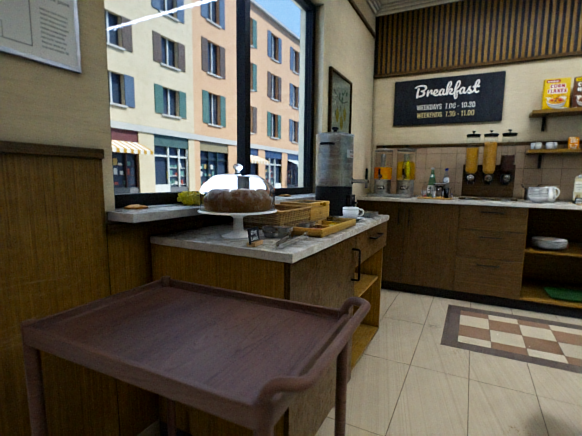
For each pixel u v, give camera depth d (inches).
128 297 38.50
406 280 123.56
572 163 119.15
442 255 117.12
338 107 110.83
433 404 63.03
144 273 48.50
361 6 125.86
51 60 36.02
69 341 26.53
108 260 43.56
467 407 62.28
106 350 26.94
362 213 69.75
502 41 124.52
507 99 126.12
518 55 122.84
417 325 97.80
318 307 34.78
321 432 55.64
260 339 29.36
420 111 139.19
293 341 29.10
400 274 124.30
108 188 43.21
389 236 124.59
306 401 45.87
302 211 60.69
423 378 71.38
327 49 101.02
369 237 68.74
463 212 112.71
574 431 56.54
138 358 25.85
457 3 129.55
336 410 34.58
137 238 47.07
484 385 69.18
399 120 143.26
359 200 128.14
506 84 125.74
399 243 123.25
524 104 123.96
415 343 86.86
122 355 26.23
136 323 32.02
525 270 128.87
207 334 30.09
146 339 28.91
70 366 40.02
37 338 28.05
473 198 120.39
